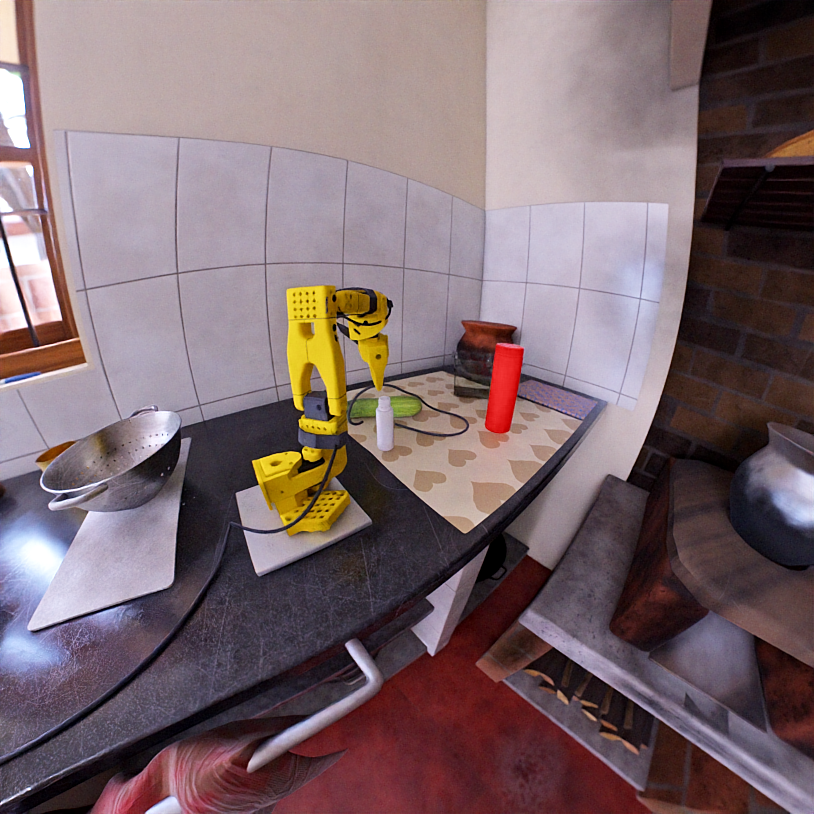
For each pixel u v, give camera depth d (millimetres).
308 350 247
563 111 451
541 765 299
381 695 527
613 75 296
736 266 303
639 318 557
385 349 406
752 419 346
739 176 159
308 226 489
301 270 525
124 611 111
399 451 427
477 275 920
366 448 430
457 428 508
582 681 462
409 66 396
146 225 260
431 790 270
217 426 463
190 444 389
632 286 544
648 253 474
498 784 273
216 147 275
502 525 295
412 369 870
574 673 490
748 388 347
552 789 239
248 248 424
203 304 405
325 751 341
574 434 498
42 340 235
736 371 367
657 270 471
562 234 651
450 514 301
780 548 147
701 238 347
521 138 598
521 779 276
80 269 203
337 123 401
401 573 224
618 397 667
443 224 732
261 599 174
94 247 208
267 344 537
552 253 702
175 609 135
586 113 409
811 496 123
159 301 336
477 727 427
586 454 800
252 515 259
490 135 671
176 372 408
